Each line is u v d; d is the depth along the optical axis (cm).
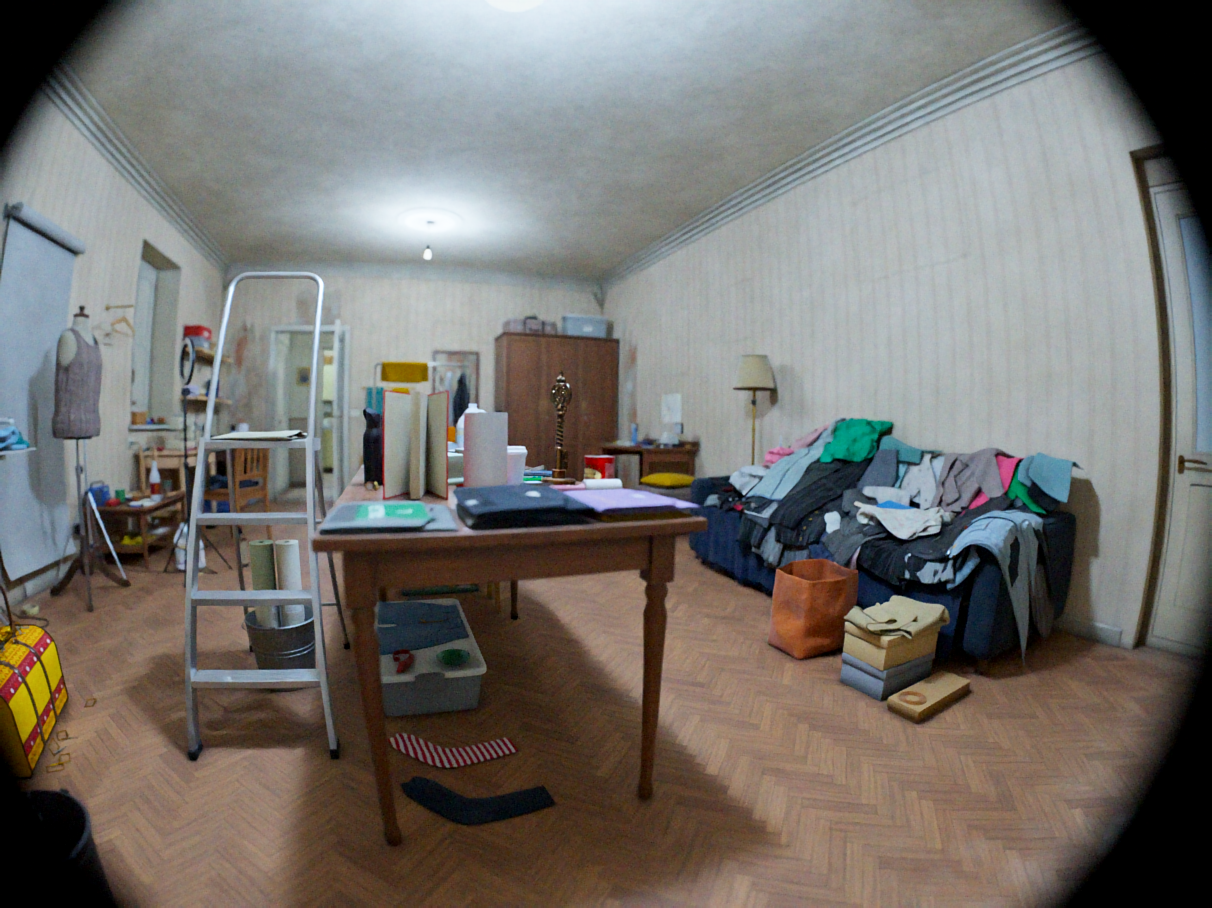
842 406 345.9
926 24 182.2
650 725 119.2
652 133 333.2
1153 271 149.4
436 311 671.6
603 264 654.4
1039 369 210.1
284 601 137.9
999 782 104.6
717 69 253.8
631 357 664.9
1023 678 158.1
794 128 308.4
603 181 414.7
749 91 272.3
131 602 222.6
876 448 286.1
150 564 294.3
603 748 145.6
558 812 115.7
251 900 72.9
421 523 94.8
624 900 86.5
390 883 86.7
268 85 242.7
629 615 263.7
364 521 94.4
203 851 82.2
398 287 652.0
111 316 301.9
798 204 373.3
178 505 434.8
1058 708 131.6
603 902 86.0
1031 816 87.7
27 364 200.4
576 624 250.7
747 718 159.9
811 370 373.8
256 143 306.2
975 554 167.0
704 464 513.6
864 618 170.1
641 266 629.7
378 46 226.7
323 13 192.5
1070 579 192.3
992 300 233.0
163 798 94.9
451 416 490.6
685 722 159.9
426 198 440.2
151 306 414.3
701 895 86.7
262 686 128.5
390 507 111.8
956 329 257.0
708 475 507.1
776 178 380.7
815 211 356.9
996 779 106.2
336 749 129.8
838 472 289.1
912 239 279.5
